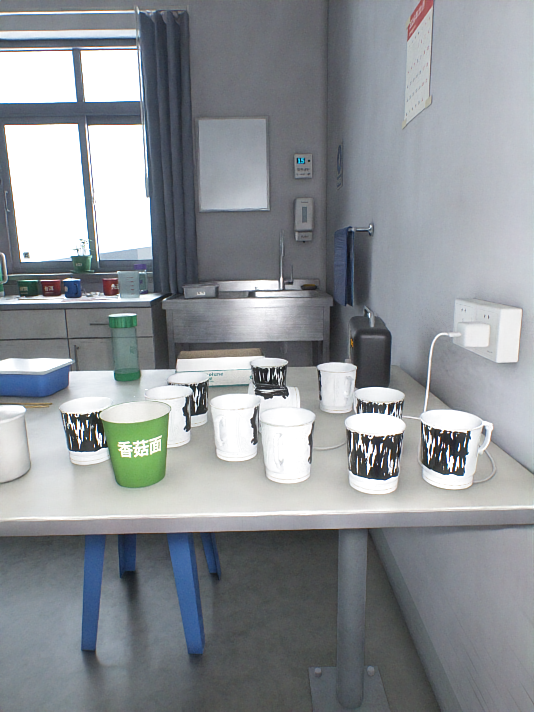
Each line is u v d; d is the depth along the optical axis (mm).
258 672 1230
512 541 777
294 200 2823
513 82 746
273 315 2403
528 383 722
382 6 1500
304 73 2682
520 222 735
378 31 1555
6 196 2913
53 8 2474
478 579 904
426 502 620
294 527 605
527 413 726
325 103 2716
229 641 1330
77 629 1383
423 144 1156
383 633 1349
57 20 2610
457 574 1003
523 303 731
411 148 1247
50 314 2362
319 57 2666
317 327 2418
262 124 2719
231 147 2742
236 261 2891
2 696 1174
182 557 1261
